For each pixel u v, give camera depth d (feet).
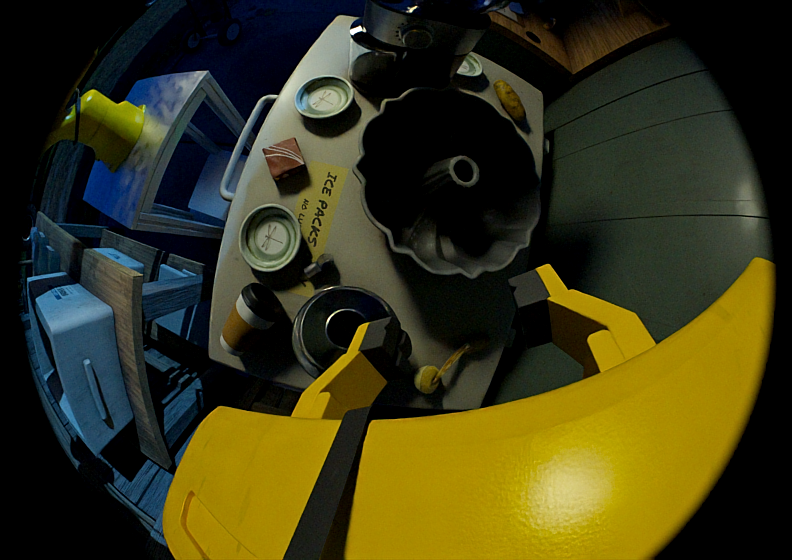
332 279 1.121
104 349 0.631
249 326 0.878
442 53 0.696
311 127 1.018
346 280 1.134
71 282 0.519
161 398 1.841
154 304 1.144
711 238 0.322
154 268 2.484
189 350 2.733
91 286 0.677
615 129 0.890
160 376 2.165
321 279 1.111
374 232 1.137
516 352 1.635
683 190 0.471
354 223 1.114
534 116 1.253
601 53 0.696
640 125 0.669
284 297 1.084
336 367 0.239
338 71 0.995
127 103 0.500
